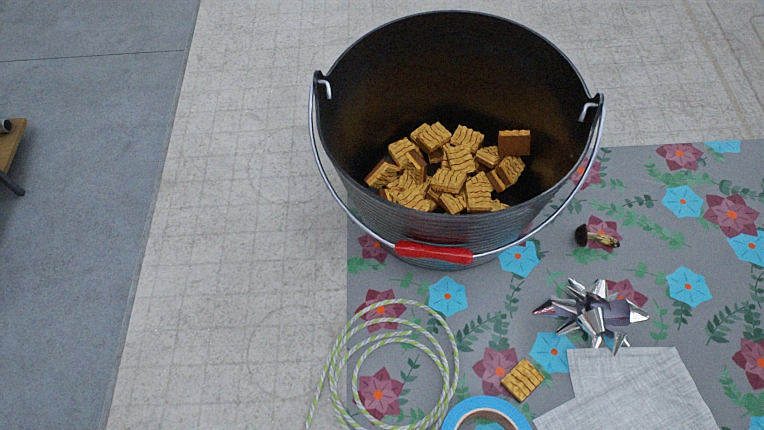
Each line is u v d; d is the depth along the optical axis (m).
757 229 0.782
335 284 0.782
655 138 0.879
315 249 0.814
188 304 0.781
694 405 0.656
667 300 0.736
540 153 0.769
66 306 1.667
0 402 1.526
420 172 0.781
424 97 0.839
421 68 0.797
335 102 0.721
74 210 1.853
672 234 0.786
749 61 0.951
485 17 0.725
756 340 0.700
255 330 0.754
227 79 1.013
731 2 1.031
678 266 0.760
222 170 0.903
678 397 0.665
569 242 0.791
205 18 1.109
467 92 0.824
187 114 0.974
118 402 0.715
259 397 0.706
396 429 0.668
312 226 0.835
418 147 0.868
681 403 0.662
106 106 2.099
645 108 0.912
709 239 0.778
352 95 0.755
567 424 0.662
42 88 2.175
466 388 0.693
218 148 0.928
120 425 0.699
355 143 0.801
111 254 1.753
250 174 0.895
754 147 0.855
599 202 0.822
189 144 0.937
